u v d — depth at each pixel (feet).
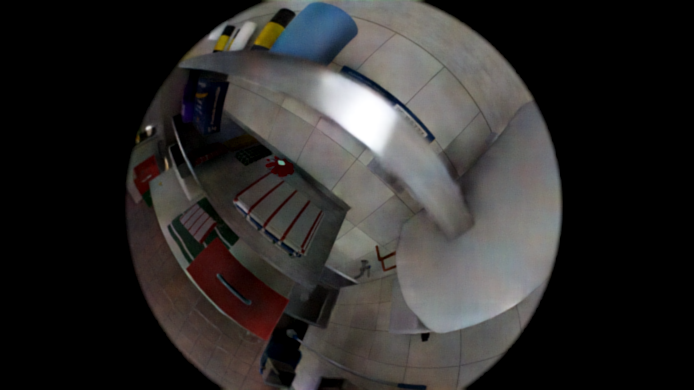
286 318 2.919
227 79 0.807
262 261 1.705
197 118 0.603
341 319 2.461
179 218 0.848
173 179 0.862
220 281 0.784
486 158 0.469
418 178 0.213
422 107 0.821
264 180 0.984
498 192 0.320
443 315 0.395
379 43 0.474
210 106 0.585
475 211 0.449
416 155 0.191
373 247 2.117
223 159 0.930
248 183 1.037
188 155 0.534
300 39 0.245
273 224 0.807
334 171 1.527
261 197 0.863
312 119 1.206
